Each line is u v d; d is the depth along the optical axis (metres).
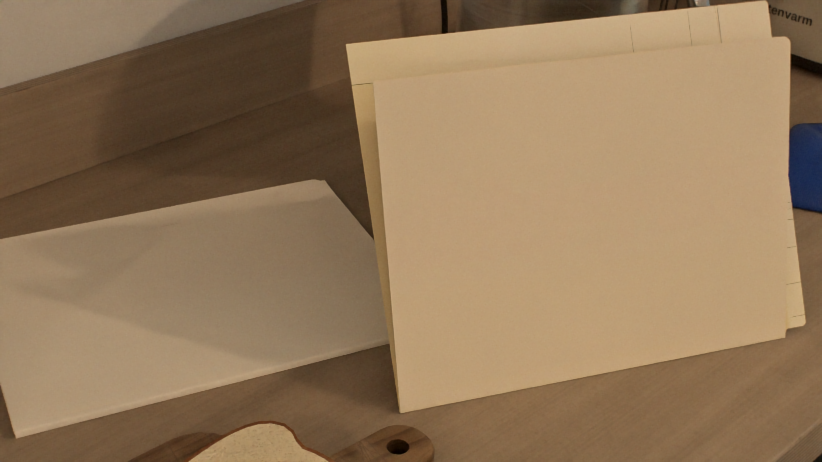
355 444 0.720
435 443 0.750
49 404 0.762
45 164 1.012
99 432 0.750
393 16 1.241
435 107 0.738
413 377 0.771
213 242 0.936
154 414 0.766
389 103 0.729
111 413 0.763
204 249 0.927
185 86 1.085
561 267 0.788
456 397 0.784
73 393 0.772
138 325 0.838
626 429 0.767
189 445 0.715
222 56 1.102
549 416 0.776
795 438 0.765
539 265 0.783
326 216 0.975
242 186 1.027
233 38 1.102
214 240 0.938
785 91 0.811
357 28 1.211
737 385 0.810
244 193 1.010
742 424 0.775
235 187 1.025
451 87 0.739
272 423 0.710
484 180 0.758
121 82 1.034
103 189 1.015
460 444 0.750
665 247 0.810
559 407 0.784
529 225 0.774
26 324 0.835
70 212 0.980
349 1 1.188
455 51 0.789
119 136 1.055
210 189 1.020
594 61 0.764
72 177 1.031
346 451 0.715
